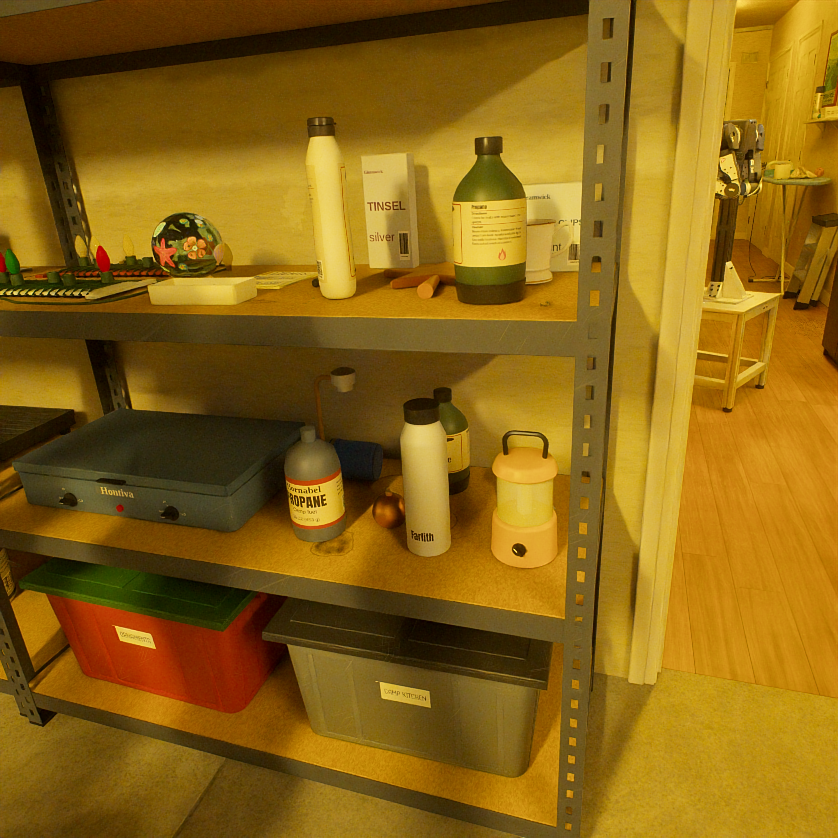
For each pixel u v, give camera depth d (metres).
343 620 1.148
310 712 1.226
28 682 1.433
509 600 0.942
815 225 4.754
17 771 1.332
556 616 0.904
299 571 1.039
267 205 1.319
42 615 1.653
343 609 1.177
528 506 0.977
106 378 1.595
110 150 1.385
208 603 1.215
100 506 1.230
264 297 0.987
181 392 1.574
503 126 1.125
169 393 1.587
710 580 1.796
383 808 1.211
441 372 1.337
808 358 3.591
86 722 1.443
